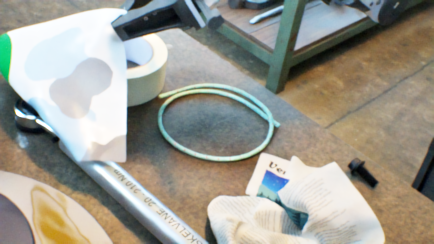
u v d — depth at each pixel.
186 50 0.779
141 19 0.573
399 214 0.606
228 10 2.348
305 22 2.358
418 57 2.589
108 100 0.584
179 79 0.730
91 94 0.582
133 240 0.537
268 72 2.348
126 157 0.615
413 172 2.015
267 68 2.368
